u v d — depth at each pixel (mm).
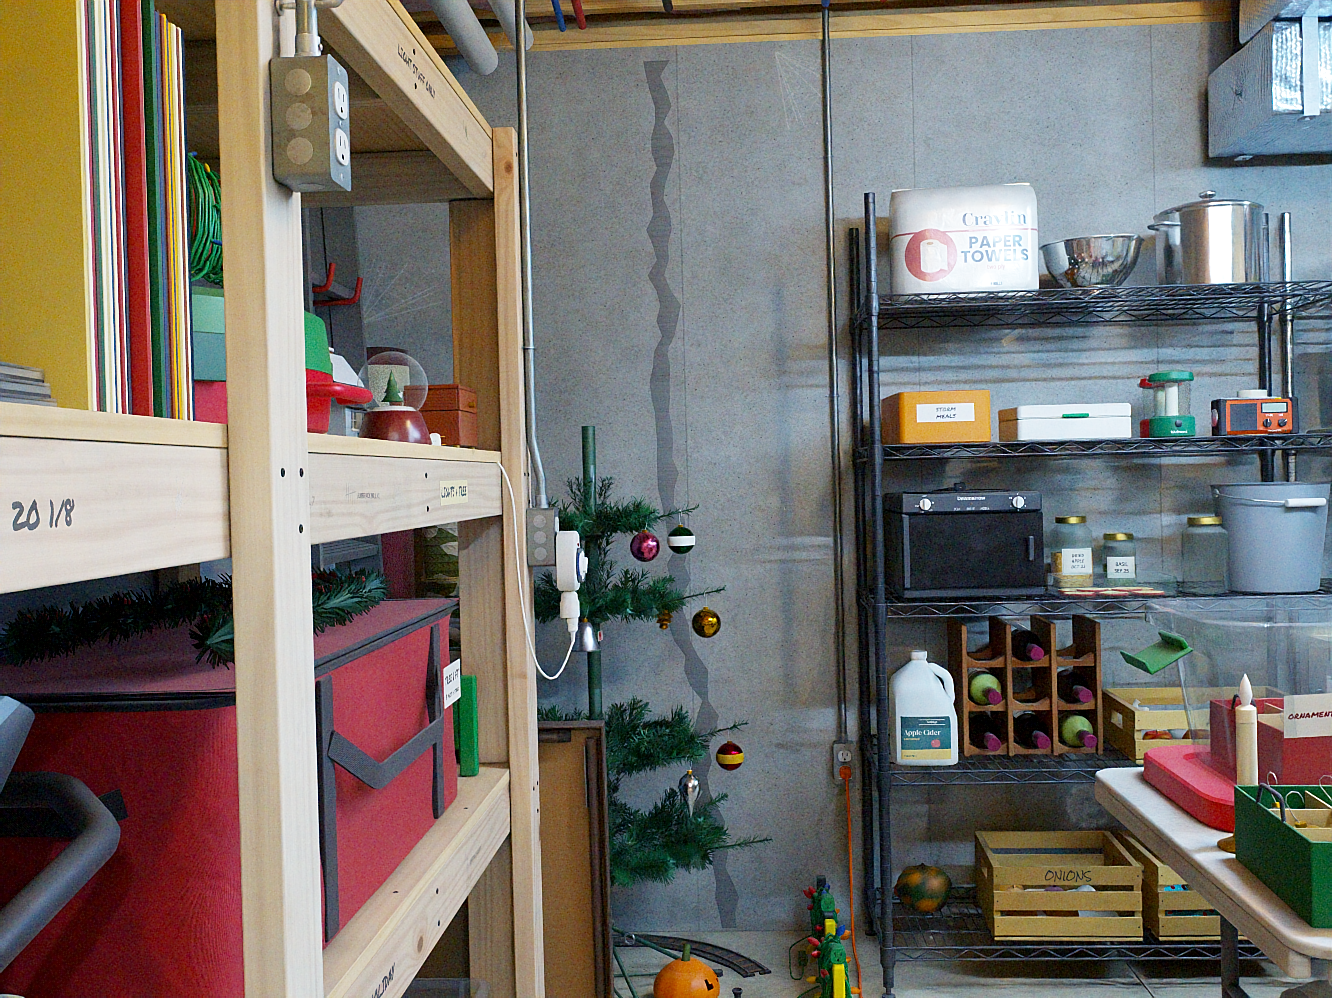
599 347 3412
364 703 1556
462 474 1929
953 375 3365
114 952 1203
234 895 1223
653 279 3401
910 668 3023
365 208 3440
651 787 3419
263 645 1047
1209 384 3331
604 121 3404
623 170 3403
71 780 1006
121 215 920
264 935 1050
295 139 1058
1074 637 3246
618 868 2740
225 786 1200
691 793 2716
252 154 1043
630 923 3427
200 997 1200
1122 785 1859
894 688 3000
